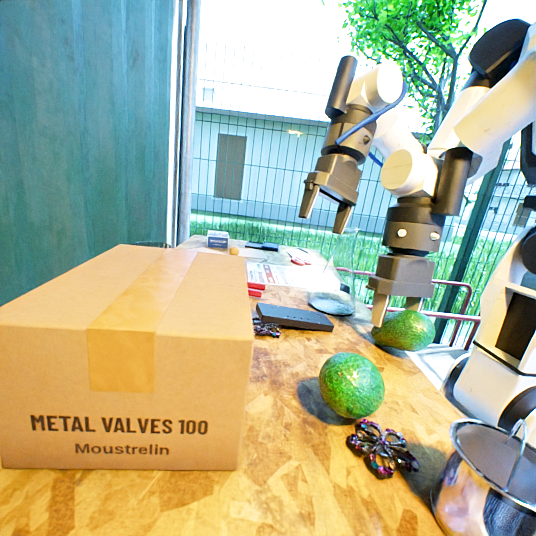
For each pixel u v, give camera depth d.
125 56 0.772
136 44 0.826
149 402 0.222
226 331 0.218
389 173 0.446
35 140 0.513
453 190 0.398
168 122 1.131
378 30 4.818
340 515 0.229
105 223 0.777
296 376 0.394
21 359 0.202
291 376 0.393
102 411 0.221
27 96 0.486
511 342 0.609
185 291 0.285
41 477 0.229
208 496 0.230
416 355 1.618
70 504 0.213
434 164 0.422
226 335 0.212
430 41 5.330
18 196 0.487
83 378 0.211
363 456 0.284
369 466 0.274
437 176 0.425
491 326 0.619
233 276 0.350
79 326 0.200
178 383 0.219
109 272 0.311
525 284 1.637
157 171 1.109
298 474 0.258
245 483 0.244
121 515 0.210
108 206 0.776
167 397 0.222
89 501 0.217
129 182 0.890
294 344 0.477
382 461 0.281
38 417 0.218
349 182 0.517
